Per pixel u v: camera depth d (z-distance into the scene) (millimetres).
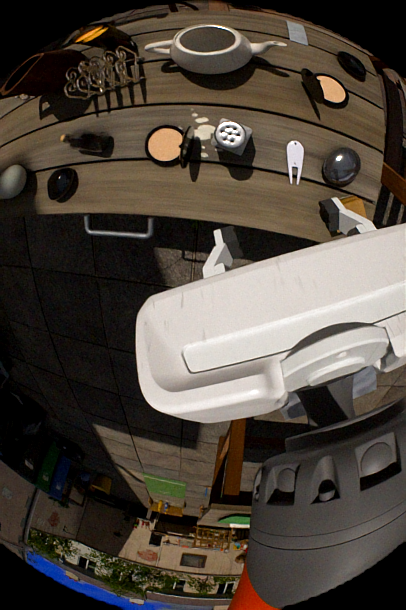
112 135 345
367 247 114
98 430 2202
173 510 3822
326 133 293
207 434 1845
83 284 1212
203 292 139
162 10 254
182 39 197
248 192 381
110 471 3139
